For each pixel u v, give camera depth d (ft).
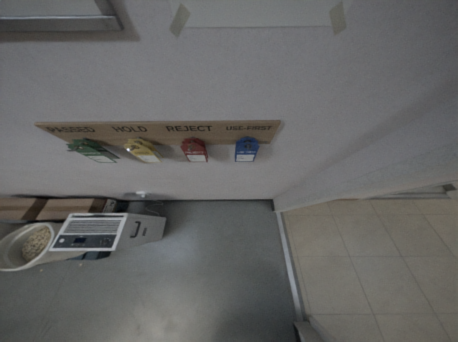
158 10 0.533
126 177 2.401
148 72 0.749
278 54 0.673
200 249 4.005
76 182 2.666
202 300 3.417
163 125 1.097
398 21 0.565
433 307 3.319
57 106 0.960
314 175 2.355
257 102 0.937
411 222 4.358
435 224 4.321
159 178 2.463
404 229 4.250
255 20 0.559
